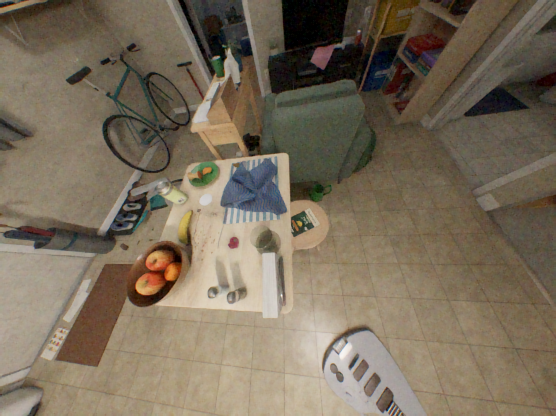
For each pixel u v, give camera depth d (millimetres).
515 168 1191
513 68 1110
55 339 1185
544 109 1398
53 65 1299
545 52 1377
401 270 1006
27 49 1173
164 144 1954
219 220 586
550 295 832
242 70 1085
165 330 1081
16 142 1107
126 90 1872
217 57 1048
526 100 1482
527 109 1432
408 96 1639
